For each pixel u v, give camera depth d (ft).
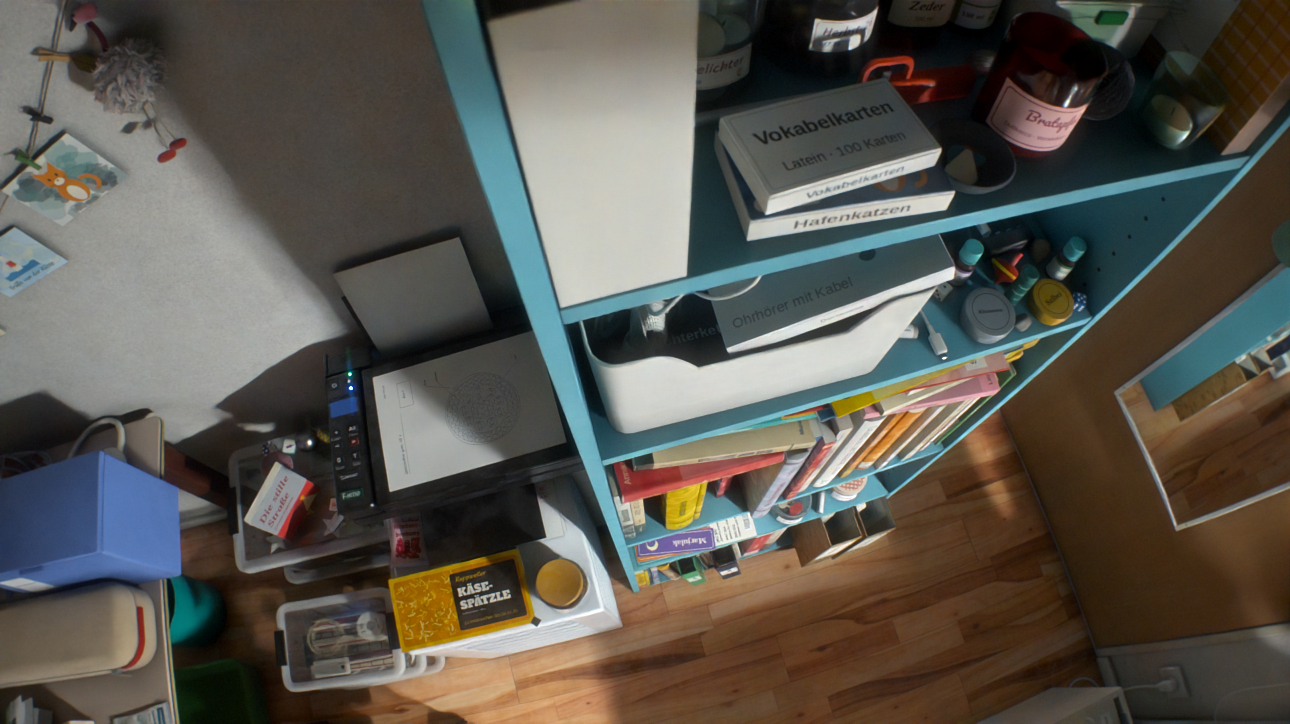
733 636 5.420
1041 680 5.037
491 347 3.723
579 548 3.818
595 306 1.220
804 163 1.130
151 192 2.474
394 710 5.248
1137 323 4.020
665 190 0.983
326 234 3.087
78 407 3.666
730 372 1.764
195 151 2.384
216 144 2.395
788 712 5.125
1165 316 3.736
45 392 3.406
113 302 2.970
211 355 3.660
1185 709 3.942
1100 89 1.248
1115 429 4.476
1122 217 1.892
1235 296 3.110
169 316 3.224
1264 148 1.289
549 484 3.975
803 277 1.665
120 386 3.626
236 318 3.433
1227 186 1.442
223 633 5.538
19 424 3.596
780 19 1.354
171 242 2.771
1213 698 3.637
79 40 1.759
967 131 1.305
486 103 0.731
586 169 0.898
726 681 5.265
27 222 2.316
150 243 2.725
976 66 1.422
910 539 5.667
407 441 3.512
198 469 4.476
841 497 4.427
